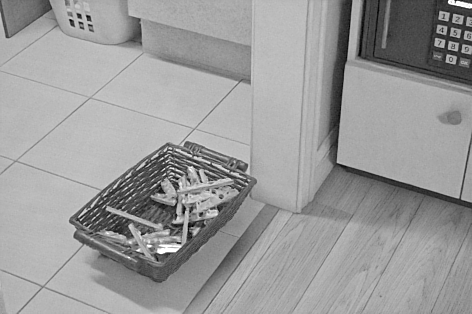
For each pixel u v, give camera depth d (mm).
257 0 1869
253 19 1905
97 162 2297
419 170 2089
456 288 1939
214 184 2074
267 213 2132
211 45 2615
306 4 1820
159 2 2535
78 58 2716
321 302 1904
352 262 2003
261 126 2044
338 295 1921
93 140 2375
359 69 2019
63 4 2739
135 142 2368
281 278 1962
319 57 1939
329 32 1999
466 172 2033
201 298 1907
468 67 1912
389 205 2163
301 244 2051
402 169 2110
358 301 1907
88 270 1980
